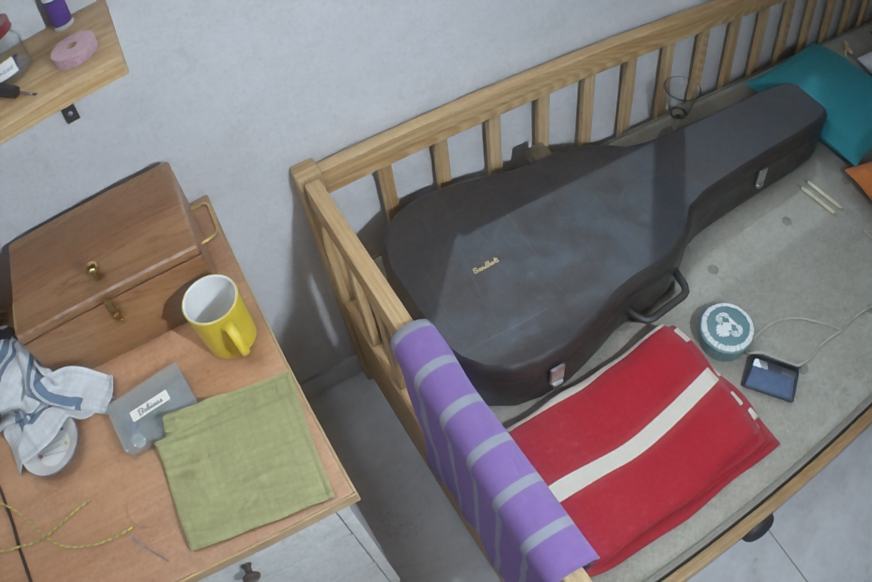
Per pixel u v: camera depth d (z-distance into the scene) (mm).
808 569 1363
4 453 897
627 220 1251
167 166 1012
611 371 1184
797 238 1357
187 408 886
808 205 1406
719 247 1363
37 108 683
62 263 922
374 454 1659
